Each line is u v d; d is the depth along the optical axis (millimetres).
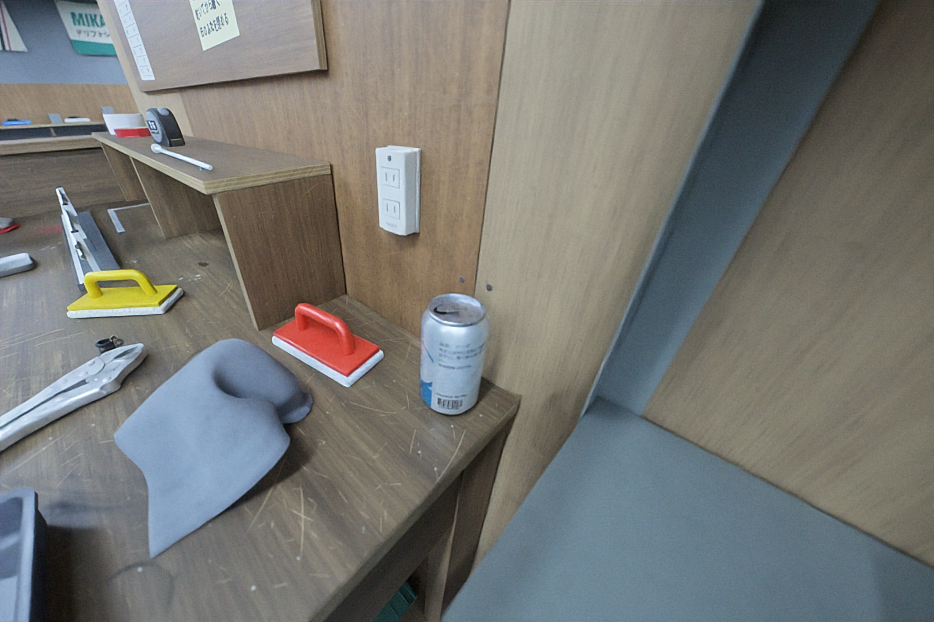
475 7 252
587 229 257
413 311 463
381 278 489
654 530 206
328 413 361
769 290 196
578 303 285
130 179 1136
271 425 279
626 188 228
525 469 421
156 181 767
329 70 396
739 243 195
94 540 260
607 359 246
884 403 181
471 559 600
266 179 413
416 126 336
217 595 230
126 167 1117
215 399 269
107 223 946
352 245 511
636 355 262
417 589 720
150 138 828
